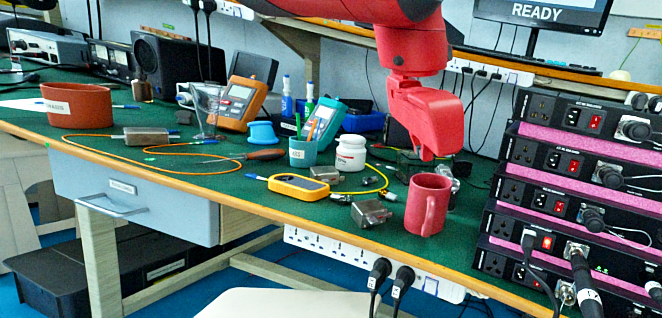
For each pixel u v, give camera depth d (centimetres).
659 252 38.3
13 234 98.9
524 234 37.5
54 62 101.7
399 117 41.6
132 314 95.3
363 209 47.2
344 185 60.4
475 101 113.6
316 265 125.3
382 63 32.6
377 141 99.0
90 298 81.2
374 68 122.7
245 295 59.2
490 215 39.9
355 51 123.3
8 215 97.0
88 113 63.4
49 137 57.3
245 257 109.1
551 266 40.3
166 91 91.4
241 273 115.8
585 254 37.8
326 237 47.0
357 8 22.2
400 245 44.1
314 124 67.8
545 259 41.2
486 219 40.2
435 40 31.6
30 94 76.0
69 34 125.0
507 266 40.7
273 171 60.8
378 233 46.0
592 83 67.4
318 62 118.8
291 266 122.7
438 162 89.9
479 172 88.8
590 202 36.2
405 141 98.7
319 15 24.1
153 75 90.9
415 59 31.1
